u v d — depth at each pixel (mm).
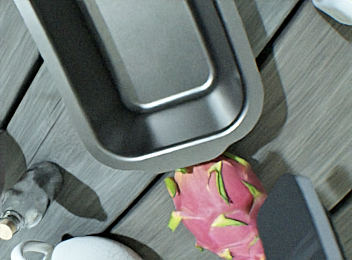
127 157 253
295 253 72
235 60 192
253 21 224
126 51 281
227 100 227
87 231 382
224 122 218
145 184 329
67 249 350
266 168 268
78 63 257
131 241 363
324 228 66
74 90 248
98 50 285
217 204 237
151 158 244
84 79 258
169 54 267
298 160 251
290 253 74
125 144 263
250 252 232
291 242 74
